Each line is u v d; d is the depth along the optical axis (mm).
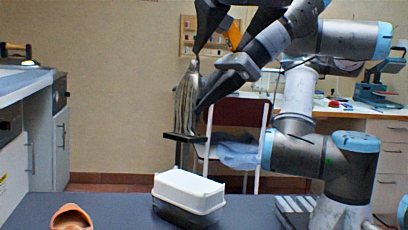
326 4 576
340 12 2726
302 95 789
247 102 2031
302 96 788
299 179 2965
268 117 2071
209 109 2001
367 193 707
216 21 435
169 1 2556
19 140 1682
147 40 2593
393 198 2373
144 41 2592
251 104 2037
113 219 843
